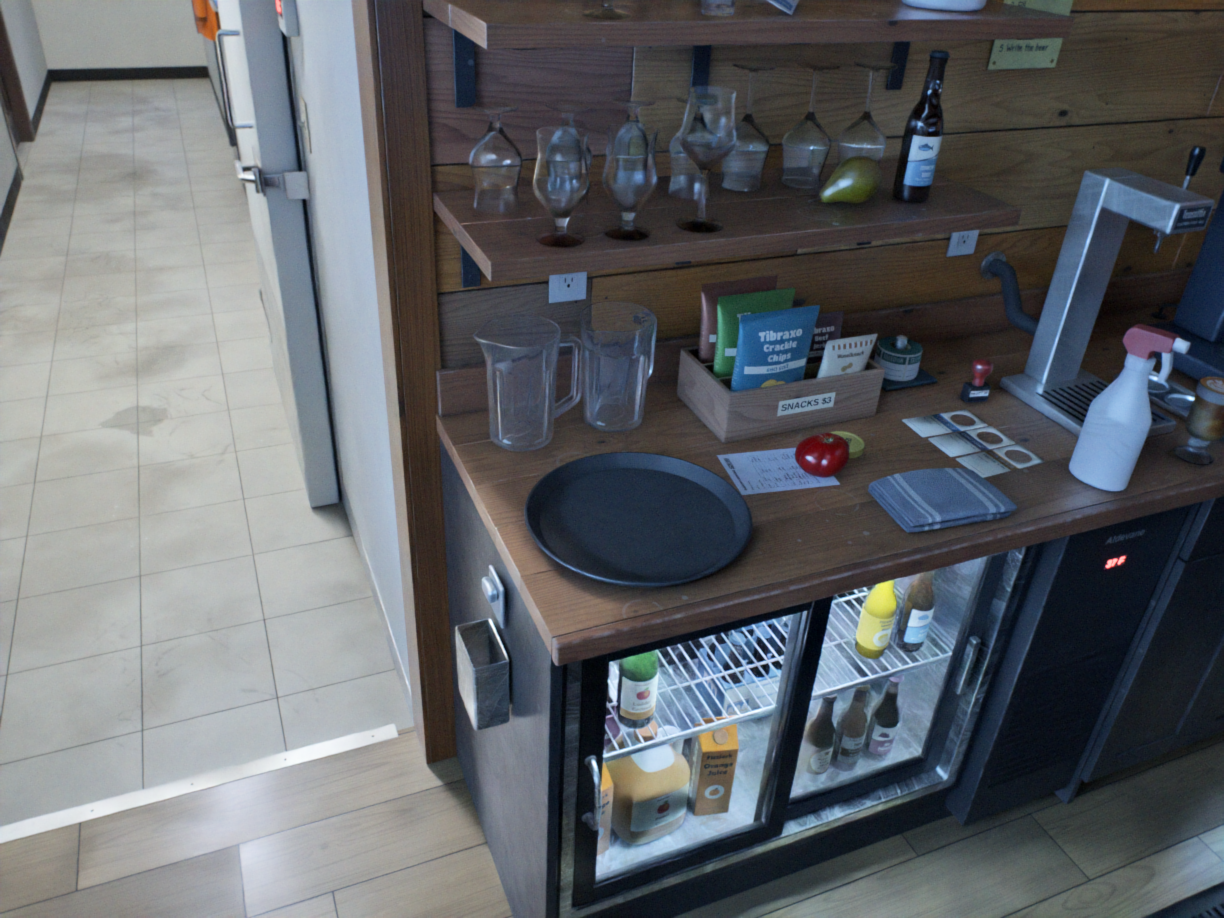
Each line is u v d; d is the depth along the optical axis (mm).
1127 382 1599
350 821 2114
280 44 2373
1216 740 2437
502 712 1607
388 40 1437
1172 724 2216
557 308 1784
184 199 5585
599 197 1600
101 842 2041
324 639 2587
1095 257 1830
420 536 1915
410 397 1751
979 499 1585
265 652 2536
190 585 2746
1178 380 2065
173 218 5305
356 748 2283
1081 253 1822
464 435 1730
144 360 3884
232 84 3136
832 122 1810
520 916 1868
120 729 2298
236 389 3720
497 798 1886
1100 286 1877
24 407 3530
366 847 2061
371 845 2066
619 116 1643
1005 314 2218
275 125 2461
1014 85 1929
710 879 1939
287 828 2091
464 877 2013
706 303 1775
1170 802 2266
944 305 2130
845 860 2091
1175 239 2344
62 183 5720
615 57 1589
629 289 1823
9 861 1994
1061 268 1870
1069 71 1964
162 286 4516
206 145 6556
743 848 1900
